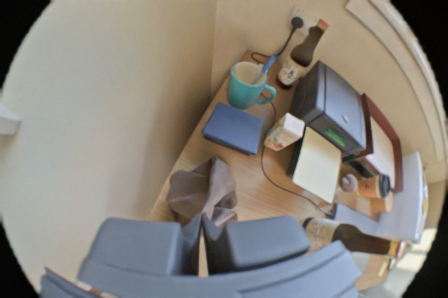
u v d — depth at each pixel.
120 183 0.330
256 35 0.361
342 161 0.330
